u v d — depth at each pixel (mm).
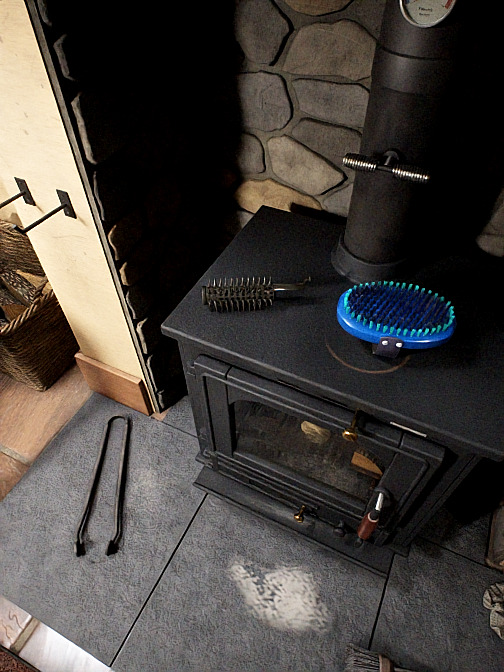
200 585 1075
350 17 777
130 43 760
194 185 1117
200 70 953
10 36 650
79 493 1229
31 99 718
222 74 951
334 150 942
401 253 801
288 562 1109
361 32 777
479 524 1167
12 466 1290
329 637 1002
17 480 1261
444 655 977
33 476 1262
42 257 1051
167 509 1199
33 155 812
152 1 781
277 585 1074
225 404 835
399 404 656
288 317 776
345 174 987
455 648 986
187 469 1275
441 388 675
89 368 1343
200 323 768
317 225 959
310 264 872
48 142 771
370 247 786
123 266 966
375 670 923
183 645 994
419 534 1151
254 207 1140
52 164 806
